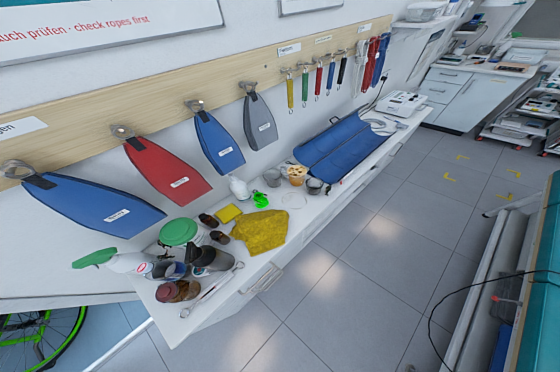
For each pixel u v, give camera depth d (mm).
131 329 1175
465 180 1863
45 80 312
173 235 570
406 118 1301
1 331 927
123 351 1103
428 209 1656
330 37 679
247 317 1184
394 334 1088
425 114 1324
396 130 1181
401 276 1297
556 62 1758
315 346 1071
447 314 1138
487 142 2255
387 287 1255
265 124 643
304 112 909
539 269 809
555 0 1673
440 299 1193
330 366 1012
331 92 964
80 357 1096
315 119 1028
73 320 1226
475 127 2486
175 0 352
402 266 1341
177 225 594
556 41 1815
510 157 2054
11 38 263
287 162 1047
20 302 517
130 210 493
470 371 841
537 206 1615
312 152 964
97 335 1163
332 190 887
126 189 531
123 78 378
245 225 749
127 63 368
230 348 1086
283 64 610
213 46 453
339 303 1208
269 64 573
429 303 1181
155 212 552
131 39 345
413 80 1924
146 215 537
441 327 1098
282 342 1091
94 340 1147
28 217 415
